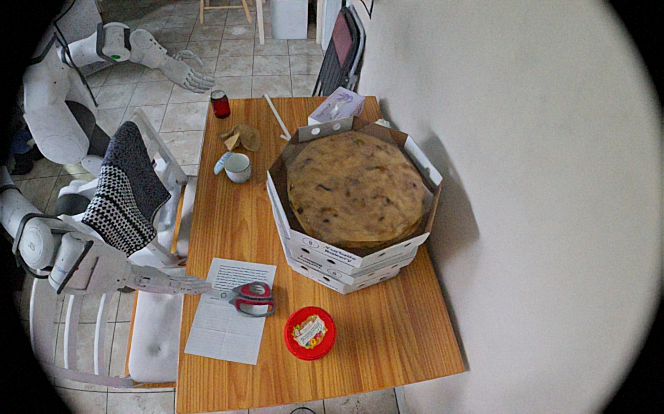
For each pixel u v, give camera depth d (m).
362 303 0.774
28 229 0.436
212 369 0.652
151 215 0.967
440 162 0.810
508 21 0.501
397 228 0.620
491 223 0.614
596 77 0.351
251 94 2.344
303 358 0.594
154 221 1.006
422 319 0.763
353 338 0.723
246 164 0.961
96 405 1.103
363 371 0.682
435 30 0.766
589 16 0.339
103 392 1.143
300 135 0.762
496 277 0.606
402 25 0.974
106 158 0.791
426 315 0.770
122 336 1.292
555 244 0.451
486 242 0.635
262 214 0.895
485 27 0.567
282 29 2.791
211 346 0.680
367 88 1.459
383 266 0.667
